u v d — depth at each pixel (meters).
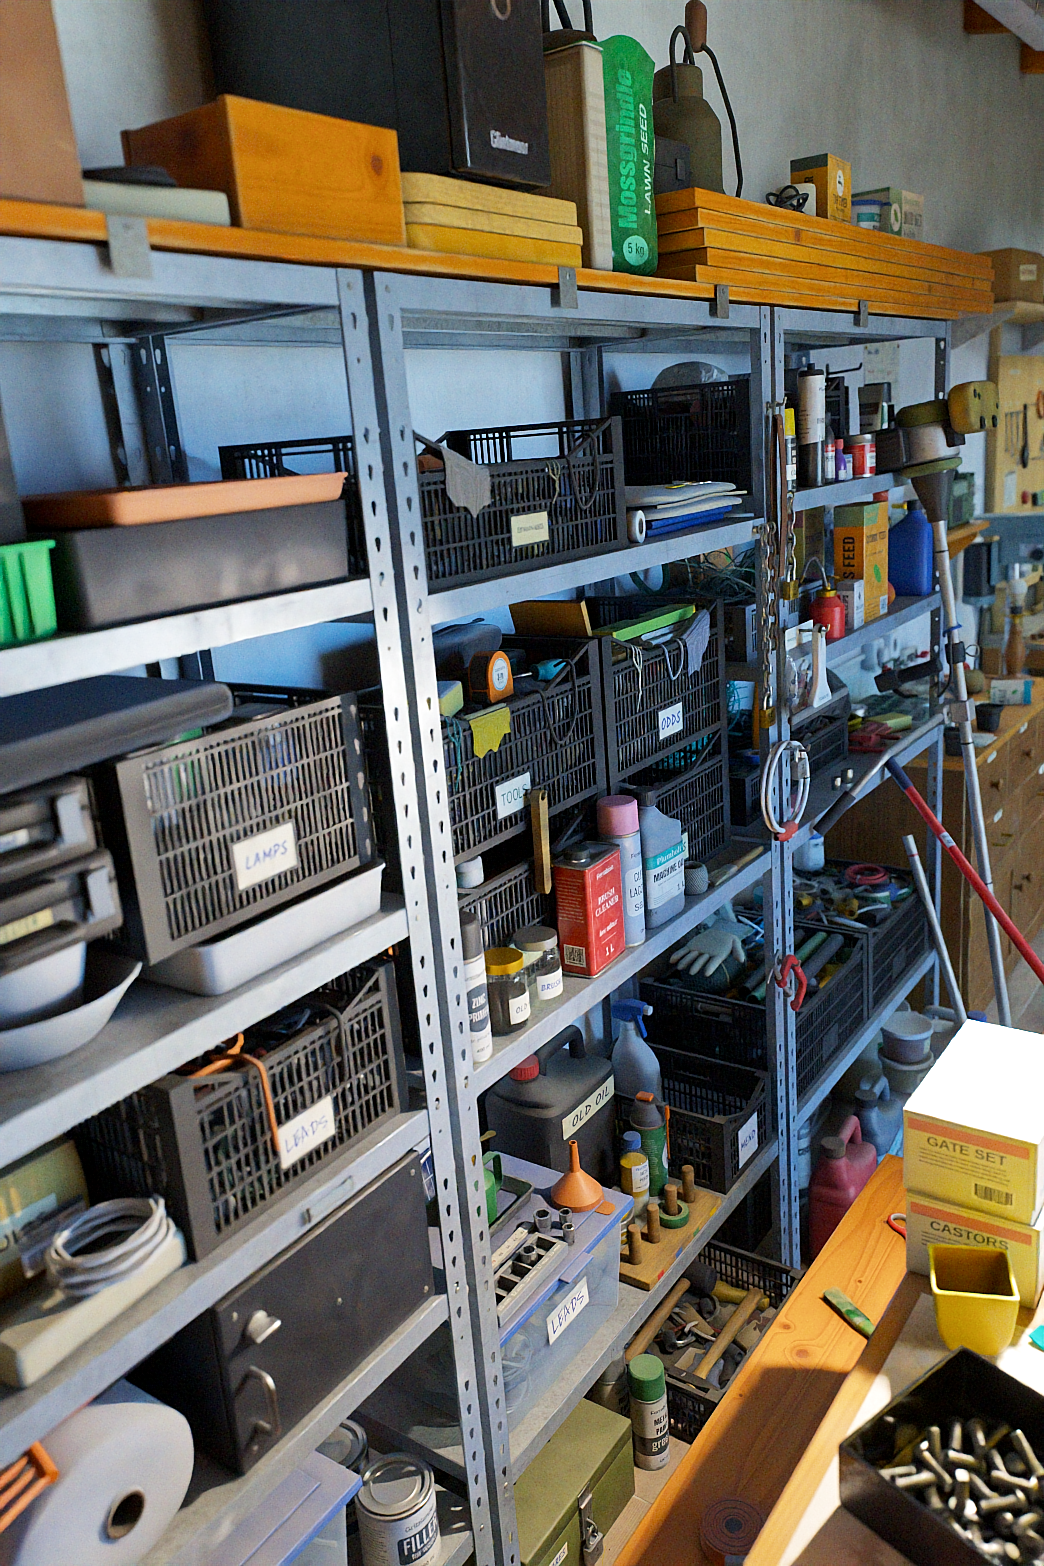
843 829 3.444
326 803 1.353
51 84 0.964
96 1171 1.315
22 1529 1.123
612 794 1.950
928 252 2.676
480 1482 1.669
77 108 1.427
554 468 1.617
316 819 1.341
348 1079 1.410
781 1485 1.626
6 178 0.940
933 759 3.153
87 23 1.428
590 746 1.895
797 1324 1.907
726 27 2.667
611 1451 2.044
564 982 1.809
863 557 2.608
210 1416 1.315
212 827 1.219
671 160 1.967
